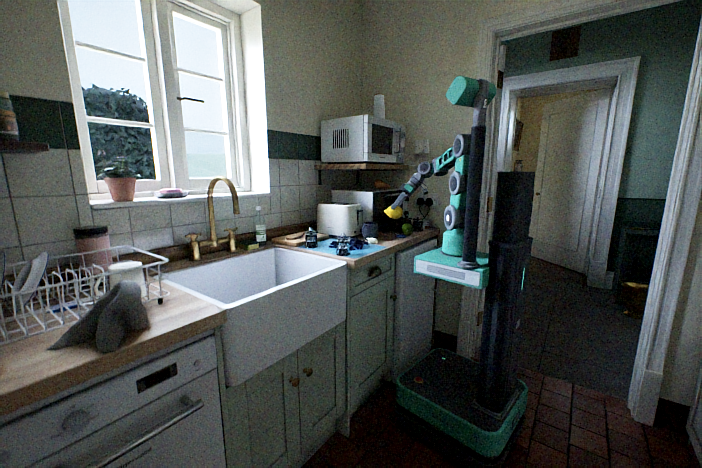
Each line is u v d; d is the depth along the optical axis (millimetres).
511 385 1391
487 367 1332
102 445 686
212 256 1412
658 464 1402
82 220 1101
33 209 1000
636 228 3082
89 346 679
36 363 619
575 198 4101
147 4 1365
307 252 1505
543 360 2180
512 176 1172
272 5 1622
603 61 3254
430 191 2133
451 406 1401
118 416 701
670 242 1469
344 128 1859
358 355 1535
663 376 1551
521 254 1236
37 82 974
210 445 905
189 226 1406
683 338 1504
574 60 3390
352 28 2153
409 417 1528
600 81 3412
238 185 1813
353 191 1912
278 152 1764
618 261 3241
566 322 2733
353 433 1570
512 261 1209
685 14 2876
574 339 2453
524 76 3652
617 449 1478
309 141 1947
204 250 1446
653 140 3128
